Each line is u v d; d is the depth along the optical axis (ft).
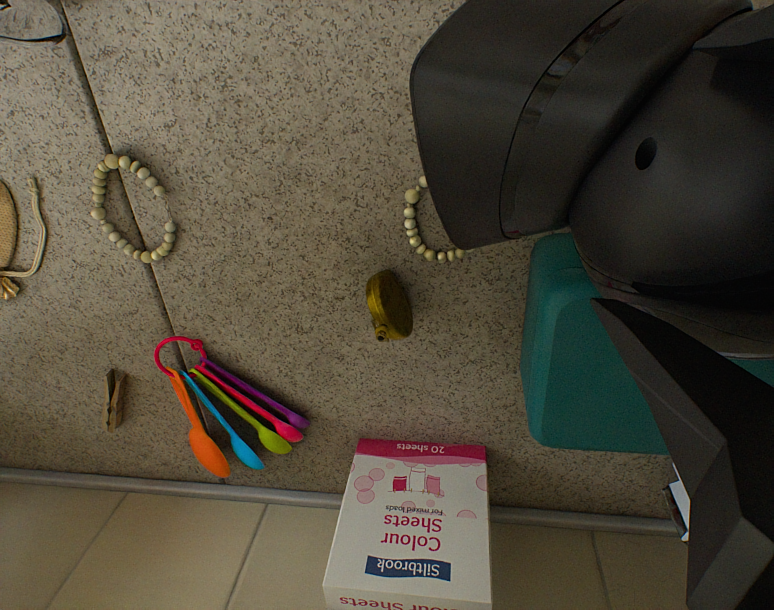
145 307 1.275
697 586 0.285
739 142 0.378
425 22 0.860
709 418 0.337
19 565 1.437
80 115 1.031
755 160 0.372
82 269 1.239
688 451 0.349
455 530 1.149
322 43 0.899
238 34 0.910
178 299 1.247
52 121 1.046
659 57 0.432
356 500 1.234
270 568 1.387
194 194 1.090
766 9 0.335
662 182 0.417
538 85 0.486
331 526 1.490
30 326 1.365
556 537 1.419
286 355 1.296
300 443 1.466
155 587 1.358
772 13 0.330
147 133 1.032
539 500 1.456
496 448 1.369
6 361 1.452
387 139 0.972
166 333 1.312
